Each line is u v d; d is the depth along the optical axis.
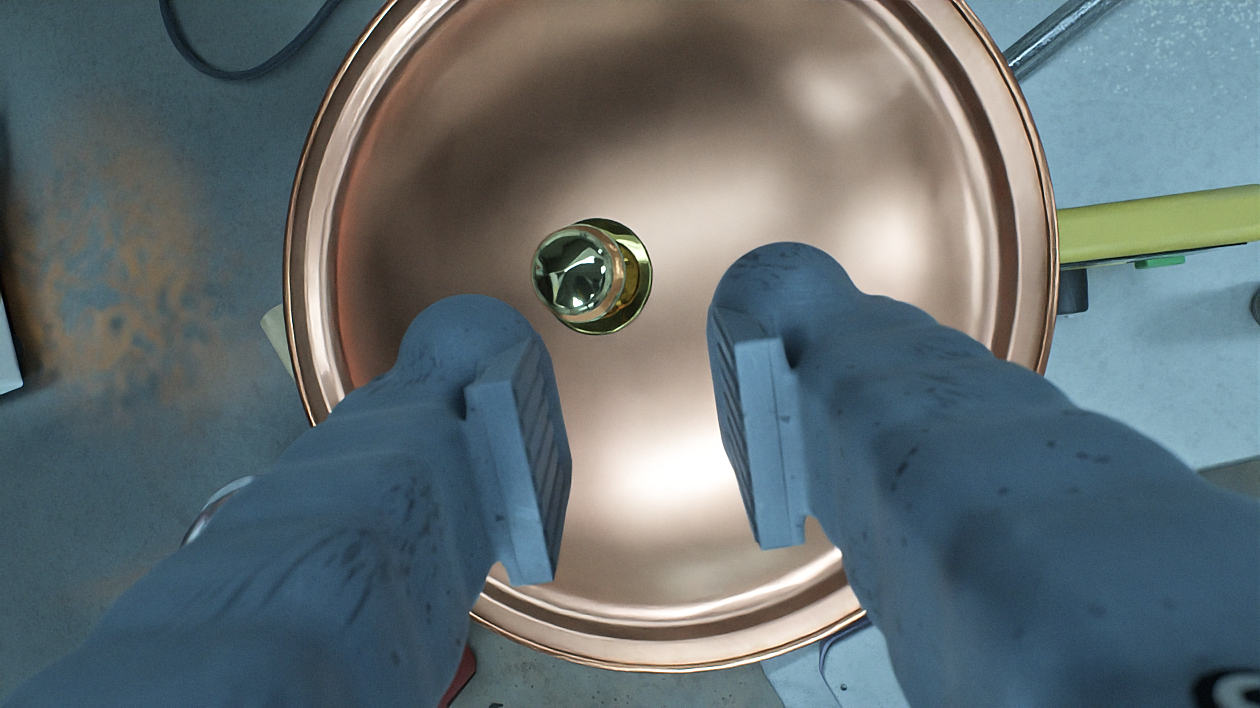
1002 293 0.242
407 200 0.285
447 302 0.144
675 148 0.248
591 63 0.259
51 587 0.488
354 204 0.305
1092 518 0.058
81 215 0.465
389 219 0.290
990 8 0.317
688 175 0.247
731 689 1.262
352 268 0.304
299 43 0.408
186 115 0.438
